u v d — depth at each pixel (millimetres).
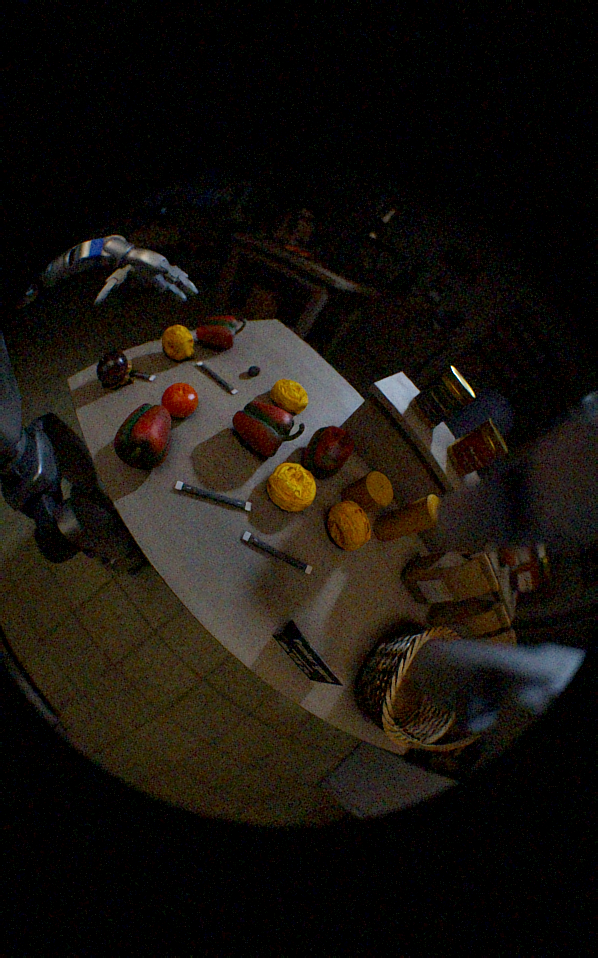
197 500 294
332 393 504
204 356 391
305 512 356
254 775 529
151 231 720
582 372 689
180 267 1519
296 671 257
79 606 609
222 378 388
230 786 441
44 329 788
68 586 613
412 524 324
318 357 549
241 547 296
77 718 321
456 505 61
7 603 365
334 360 2026
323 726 801
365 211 1168
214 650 808
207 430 337
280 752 656
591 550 778
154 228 742
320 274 694
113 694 508
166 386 332
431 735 195
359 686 265
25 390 670
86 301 1073
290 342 528
